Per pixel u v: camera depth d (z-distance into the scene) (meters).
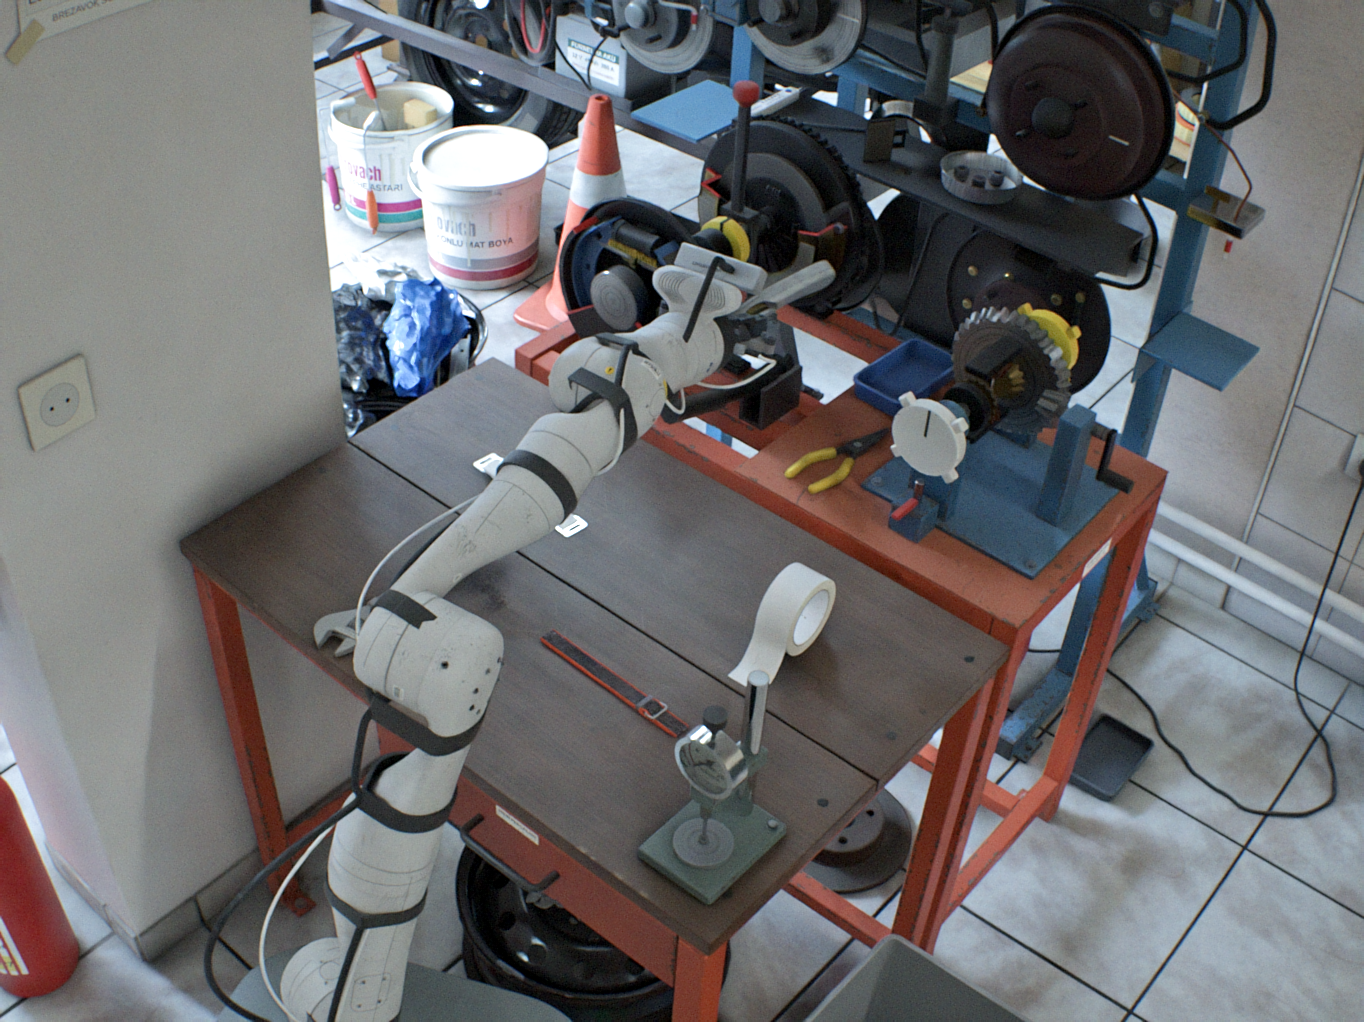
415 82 3.738
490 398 1.989
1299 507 2.567
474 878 2.103
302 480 1.843
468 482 1.856
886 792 2.411
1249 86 2.244
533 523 1.290
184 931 2.116
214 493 1.794
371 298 3.126
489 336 3.345
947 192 2.117
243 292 1.683
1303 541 2.594
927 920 2.094
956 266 2.313
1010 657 1.742
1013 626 1.714
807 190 2.006
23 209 1.387
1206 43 1.857
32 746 1.907
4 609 1.668
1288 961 2.182
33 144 1.359
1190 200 1.994
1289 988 2.143
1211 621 2.764
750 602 1.722
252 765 1.983
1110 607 2.086
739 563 1.770
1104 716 2.535
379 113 3.495
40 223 1.412
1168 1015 2.109
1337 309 2.333
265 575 1.712
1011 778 2.456
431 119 3.655
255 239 1.659
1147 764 2.488
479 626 1.206
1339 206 2.241
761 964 2.164
